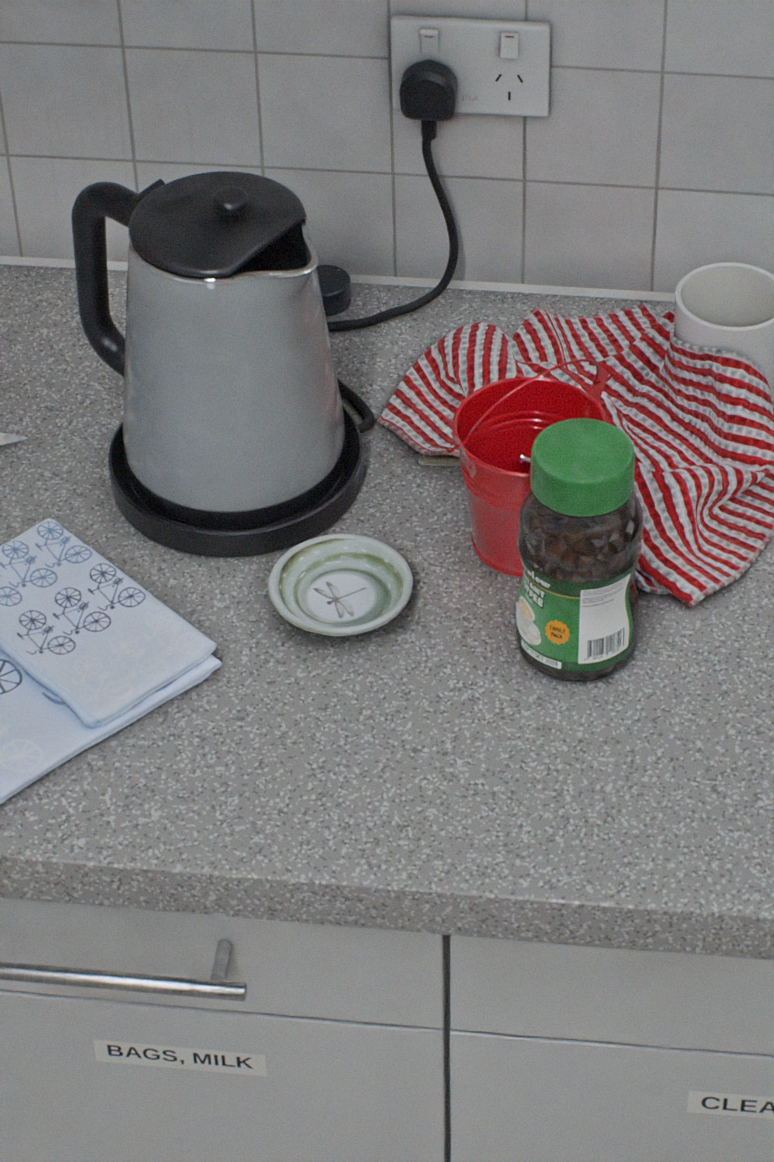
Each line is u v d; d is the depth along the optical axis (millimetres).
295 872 1565
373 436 1871
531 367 1882
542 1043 1703
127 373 1754
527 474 1680
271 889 1569
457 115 1902
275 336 1692
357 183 1953
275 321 1686
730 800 1602
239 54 1888
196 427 1724
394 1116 1777
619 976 1647
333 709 1667
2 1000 1742
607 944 1566
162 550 1783
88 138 1953
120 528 1801
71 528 1802
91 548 1763
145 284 1682
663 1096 1727
